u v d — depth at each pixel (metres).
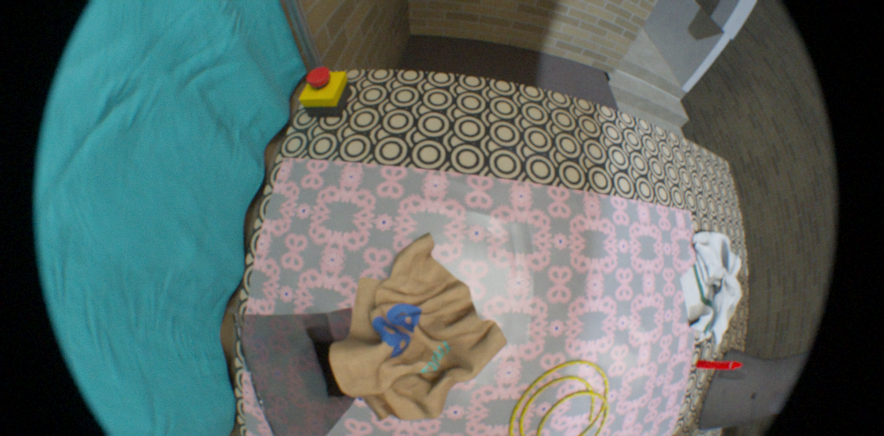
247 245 0.392
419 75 0.473
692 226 0.374
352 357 0.226
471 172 0.399
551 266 0.349
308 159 0.402
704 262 0.330
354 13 0.665
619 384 0.275
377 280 0.335
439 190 0.386
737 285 0.278
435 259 0.351
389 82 0.465
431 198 0.382
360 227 0.364
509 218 0.373
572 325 0.317
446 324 0.302
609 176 0.406
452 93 0.457
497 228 0.368
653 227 0.372
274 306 0.316
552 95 0.468
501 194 0.386
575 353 0.302
